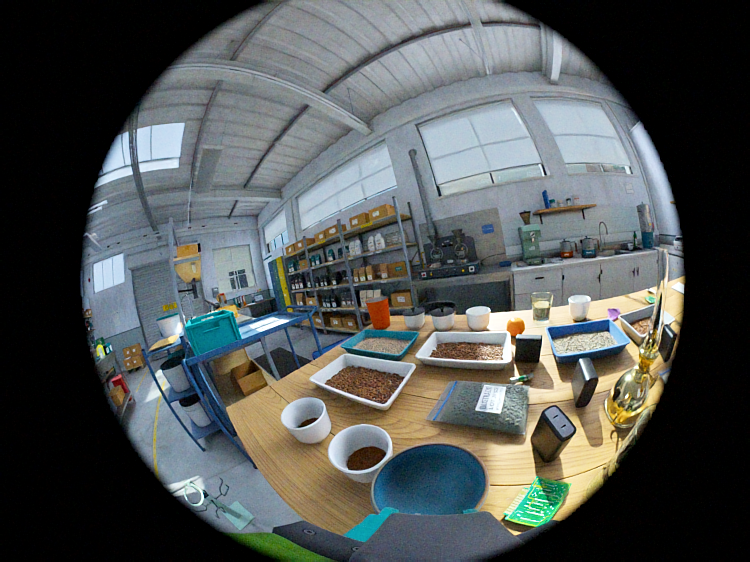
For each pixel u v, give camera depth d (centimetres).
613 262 77.1
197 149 138.7
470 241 187.2
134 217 125.9
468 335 47.8
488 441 17.0
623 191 65.5
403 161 238.4
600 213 103.8
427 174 225.0
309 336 341.3
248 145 212.7
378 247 241.1
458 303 238.8
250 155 242.0
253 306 510.8
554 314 45.0
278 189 422.2
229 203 374.4
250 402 32.7
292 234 422.4
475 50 79.9
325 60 102.9
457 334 49.8
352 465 16.6
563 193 132.8
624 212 73.6
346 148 286.9
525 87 100.3
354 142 275.1
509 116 143.6
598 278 90.2
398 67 132.9
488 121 163.1
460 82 152.5
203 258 381.9
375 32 68.3
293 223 407.7
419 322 65.9
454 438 19.9
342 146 290.7
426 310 170.9
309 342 308.9
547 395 19.5
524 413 17.6
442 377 36.8
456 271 179.6
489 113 157.5
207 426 71.8
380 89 175.7
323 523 6.6
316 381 38.1
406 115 214.7
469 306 230.8
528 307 140.7
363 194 296.4
